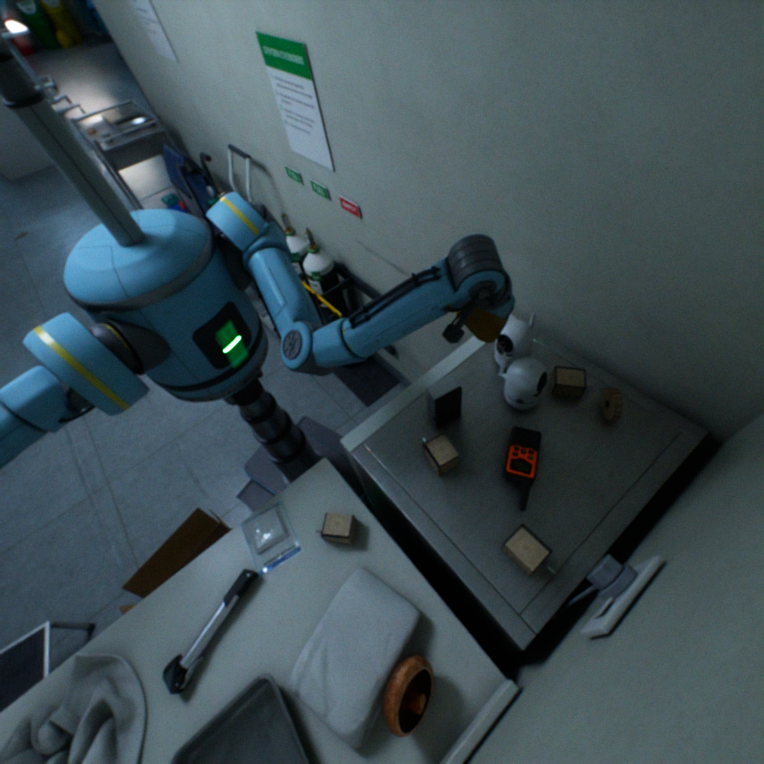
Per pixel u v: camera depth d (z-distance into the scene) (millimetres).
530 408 893
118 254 766
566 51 638
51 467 2201
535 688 567
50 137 624
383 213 1335
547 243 879
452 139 917
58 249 3663
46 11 8628
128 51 2603
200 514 1577
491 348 1012
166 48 2010
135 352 788
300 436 1490
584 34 608
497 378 954
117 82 6784
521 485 757
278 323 791
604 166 691
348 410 2156
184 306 805
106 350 721
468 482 811
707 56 524
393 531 1206
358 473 1006
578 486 775
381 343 659
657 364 841
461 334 638
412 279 590
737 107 529
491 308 614
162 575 1513
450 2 740
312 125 1345
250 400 1188
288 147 1601
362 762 659
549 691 491
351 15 943
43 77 7112
